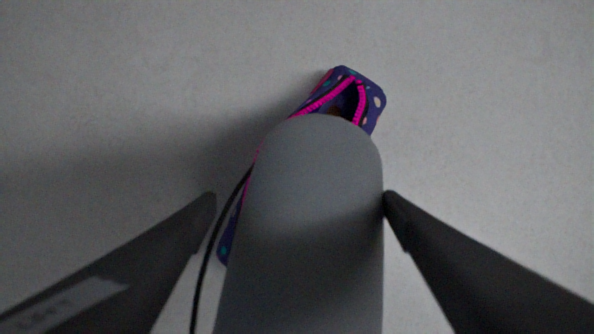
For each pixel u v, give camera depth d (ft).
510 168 1.270
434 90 1.301
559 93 1.280
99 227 1.322
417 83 1.305
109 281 0.293
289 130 0.548
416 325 1.248
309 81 1.324
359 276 0.448
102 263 0.326
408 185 1.282
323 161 0.517
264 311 0.421
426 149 1.288
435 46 1.312
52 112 1.361
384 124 1.301
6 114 1.369
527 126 1.277
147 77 1.353
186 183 1.319
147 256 0.338
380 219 0.502
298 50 1.334
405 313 1.252
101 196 1.330
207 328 1.279
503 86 1.290
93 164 1.340
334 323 0.418
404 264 1.264
